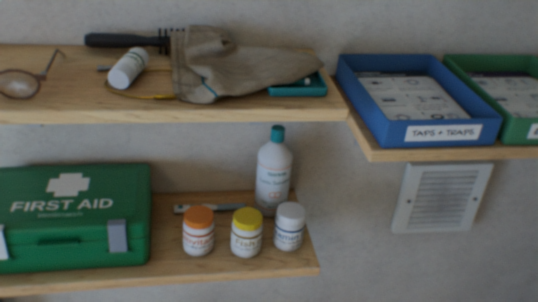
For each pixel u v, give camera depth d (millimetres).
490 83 907
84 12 811
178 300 1178
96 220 801
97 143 936
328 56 913
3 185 857
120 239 802
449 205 1110
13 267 807
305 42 892
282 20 865
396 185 1094
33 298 1108
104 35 800
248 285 1187
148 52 830
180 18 838
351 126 801
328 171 1048
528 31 946
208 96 690
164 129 941
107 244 811
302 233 891
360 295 1262
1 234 764
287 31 877
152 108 677
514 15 925
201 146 972
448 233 1194
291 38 884
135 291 1143
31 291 805
